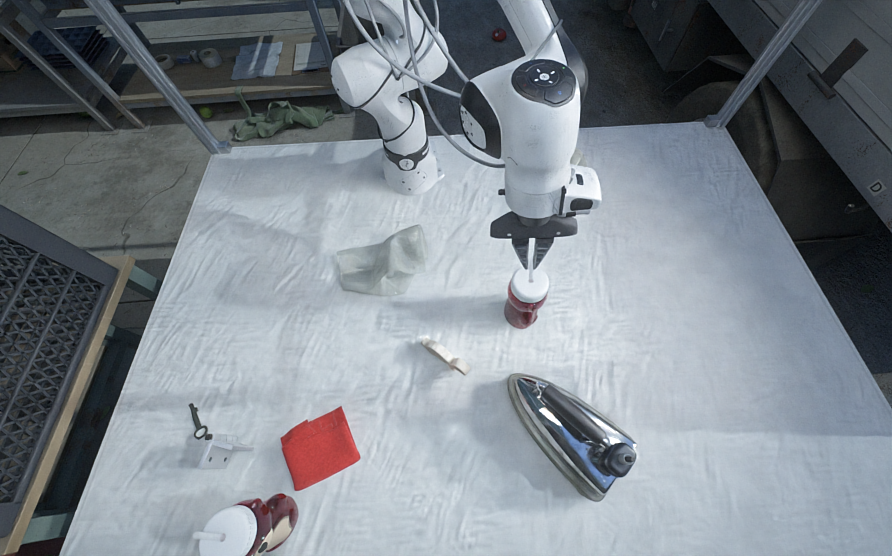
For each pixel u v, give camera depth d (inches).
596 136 43.79
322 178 41.63
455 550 24.90
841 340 31.19
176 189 79.89
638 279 34.46
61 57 85.94
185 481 27.31
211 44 92.97
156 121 90.95
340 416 28.94
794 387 29.44
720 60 52.49
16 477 25.22
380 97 29.10
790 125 44.90
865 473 26.47
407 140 34.08
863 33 34.33
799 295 33.27
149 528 25.94
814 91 39.24
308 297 34.41
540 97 14.48
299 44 91.59
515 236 22.73
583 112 88.56
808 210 47.85
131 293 67.75
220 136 87.73
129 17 68.55
